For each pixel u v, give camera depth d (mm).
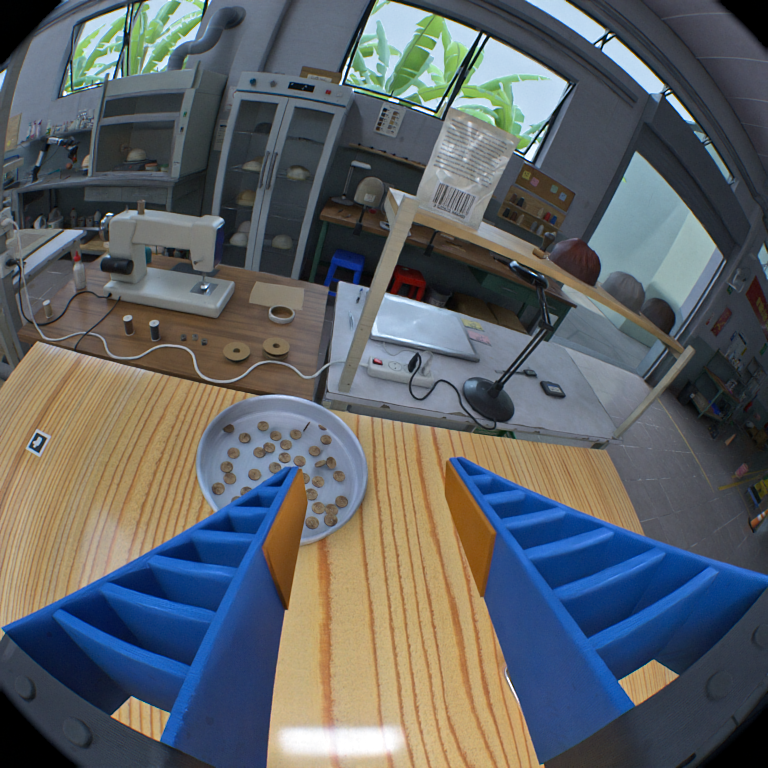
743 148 1630
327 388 851
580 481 859
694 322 3727
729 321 3794
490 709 341
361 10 1386
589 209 2703
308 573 472
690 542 1936
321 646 383
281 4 1182
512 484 72
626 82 1643
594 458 968
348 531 556
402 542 572
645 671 392
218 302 940
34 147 1243
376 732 285
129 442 501
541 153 2412
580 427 1129
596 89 1789
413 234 2359
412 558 552
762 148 1342
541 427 1040
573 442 2436
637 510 2058
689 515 2233
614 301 781
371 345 1053
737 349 4326
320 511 562
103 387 551
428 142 2298
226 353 844
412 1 1369
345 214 2222
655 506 2168
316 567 485
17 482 300
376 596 477
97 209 2042
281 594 55
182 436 565
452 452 788
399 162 2414
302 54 1642
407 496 654
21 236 713
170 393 623
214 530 58
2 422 340
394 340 1084
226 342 895
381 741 272
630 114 1897
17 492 289
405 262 3080
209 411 633
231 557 53
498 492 76
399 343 1094
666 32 928
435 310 1357
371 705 323
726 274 3041
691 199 2374
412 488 673
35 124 1017
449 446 800
